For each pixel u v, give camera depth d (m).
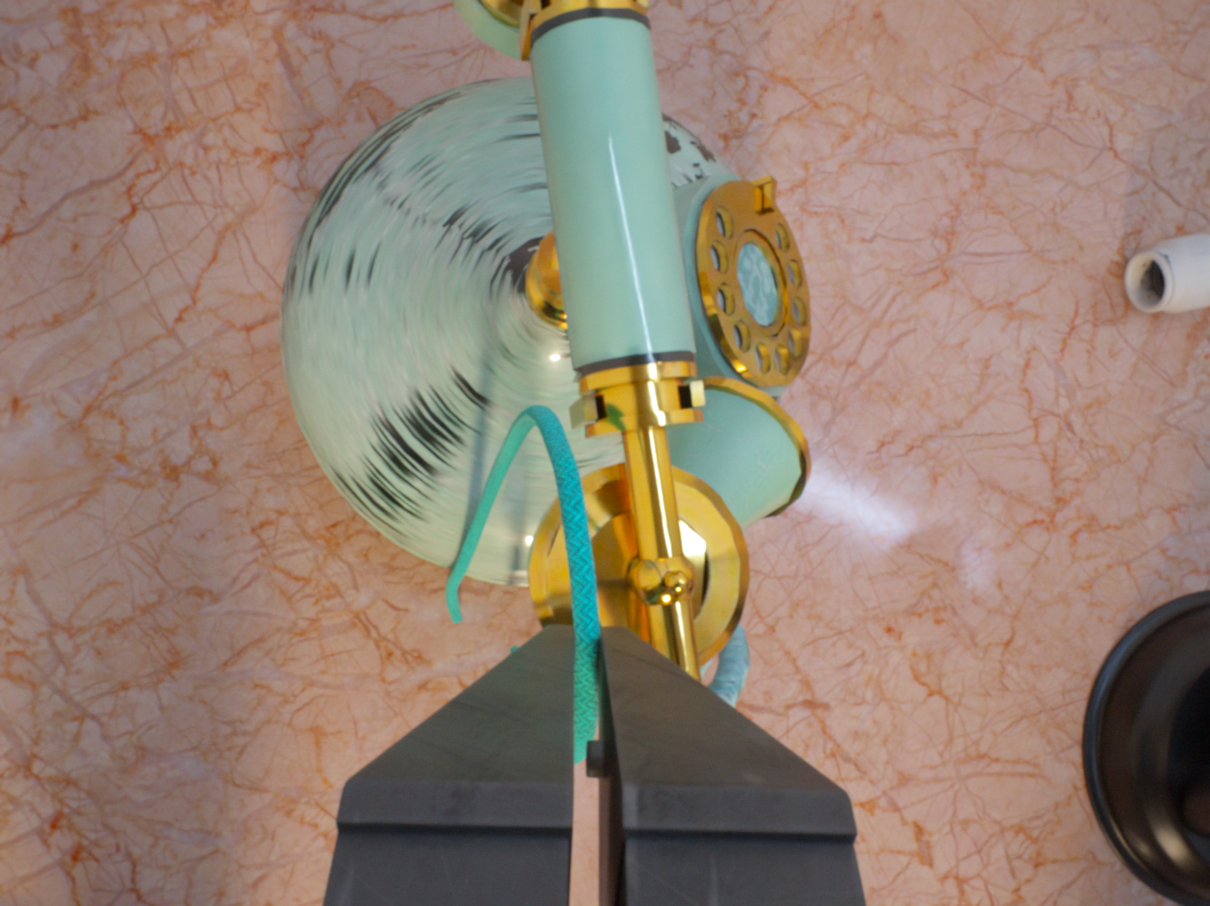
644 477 0.246
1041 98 0.513
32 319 0.434
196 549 0.440
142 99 0.446
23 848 0.423
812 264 0.490
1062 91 0.515
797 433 0.320
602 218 0.238
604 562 0.269
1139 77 0.522
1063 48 0.517
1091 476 0.507
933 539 0.492
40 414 0.433
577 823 0.459
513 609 0.459
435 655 0.453
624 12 0.241
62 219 0.438
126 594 0.434
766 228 0.392
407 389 0.373
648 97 0.243
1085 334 0.510
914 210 0.500
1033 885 0.491
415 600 0.453
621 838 0.110
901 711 0.485
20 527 0.429
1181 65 0.527
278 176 0.453
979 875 0.487
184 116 0.449
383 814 0.108
